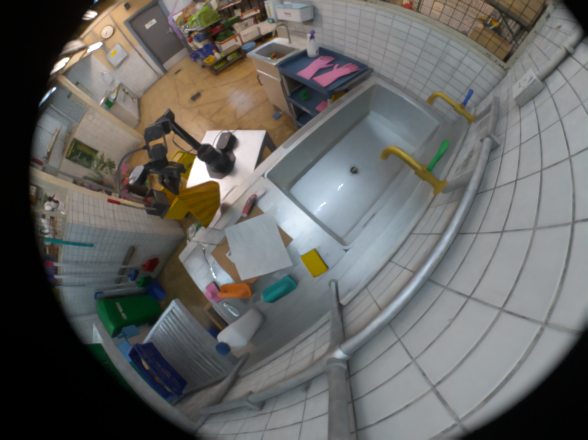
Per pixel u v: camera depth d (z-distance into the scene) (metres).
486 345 0.053
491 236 0.154
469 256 0.169
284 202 0.665
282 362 0.261
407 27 0.523
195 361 0.280
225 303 0.520
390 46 0.683
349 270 0.559
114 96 1.294
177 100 2.116
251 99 1.952
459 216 0.216
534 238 0.085
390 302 0.188
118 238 0.609
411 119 0.918
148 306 0.892
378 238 0.594
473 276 0.137
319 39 0.930
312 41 0.837
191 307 1.130
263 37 2.489
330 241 0.615
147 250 0.952
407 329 0.152
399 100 0.870
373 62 0.855
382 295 0.285
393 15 0.505
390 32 0.605
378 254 0.455
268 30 2.421
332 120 0.830
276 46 1.109
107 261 0.509
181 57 2.751
